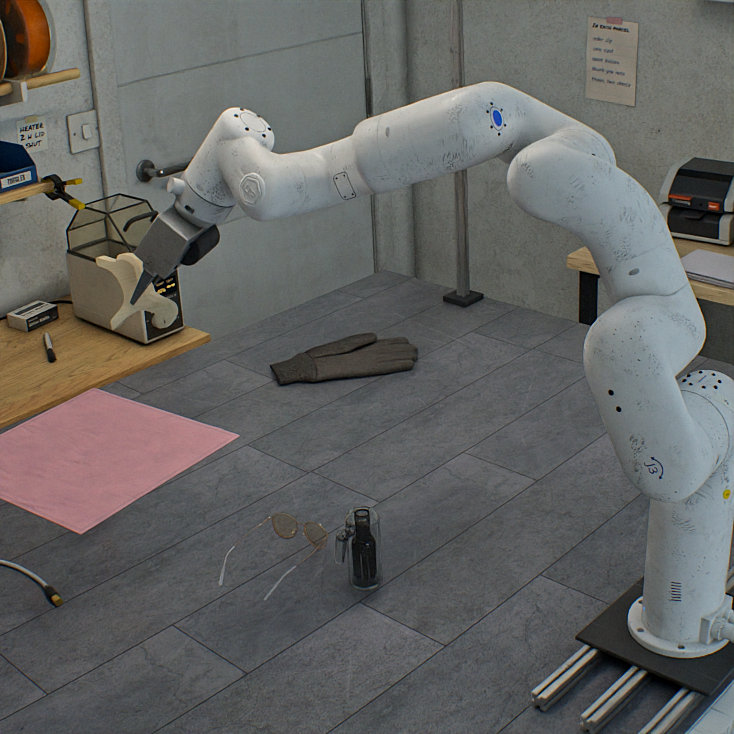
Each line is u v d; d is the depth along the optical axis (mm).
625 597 1356
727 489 1193
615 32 2850
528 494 1648
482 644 1333
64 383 2152
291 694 1266
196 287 2914
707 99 2730
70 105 2527
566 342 2142
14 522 1635
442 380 2020
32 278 2541
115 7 2566
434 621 1382
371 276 2526
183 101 2768
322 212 3204
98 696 1269
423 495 1663
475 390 1976
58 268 2588
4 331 2410
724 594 1257
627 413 1120
